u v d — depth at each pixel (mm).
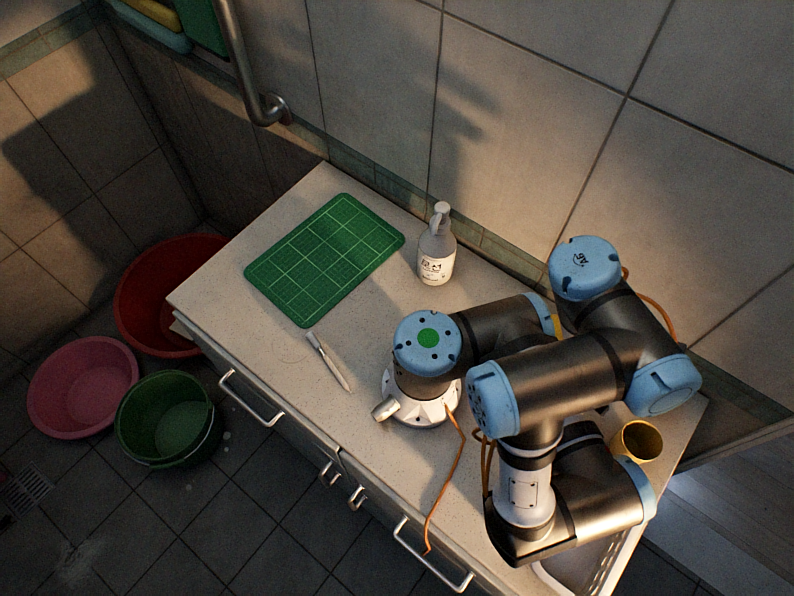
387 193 1020
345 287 926
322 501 1483
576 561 712
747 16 439
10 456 1547
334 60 833
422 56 706
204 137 1432
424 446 792
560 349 418
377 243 972
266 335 884
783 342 658
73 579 1389
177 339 1729
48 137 1329
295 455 1546
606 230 717
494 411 394
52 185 1409
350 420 812
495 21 596
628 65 534
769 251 581
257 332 887
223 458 1542
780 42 437
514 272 933
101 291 1761
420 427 798
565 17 540
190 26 970
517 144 709
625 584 1379
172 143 1644
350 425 808
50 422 1518
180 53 1058
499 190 800
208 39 961
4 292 1473
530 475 461
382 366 856
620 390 413
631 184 636
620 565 659
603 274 445
